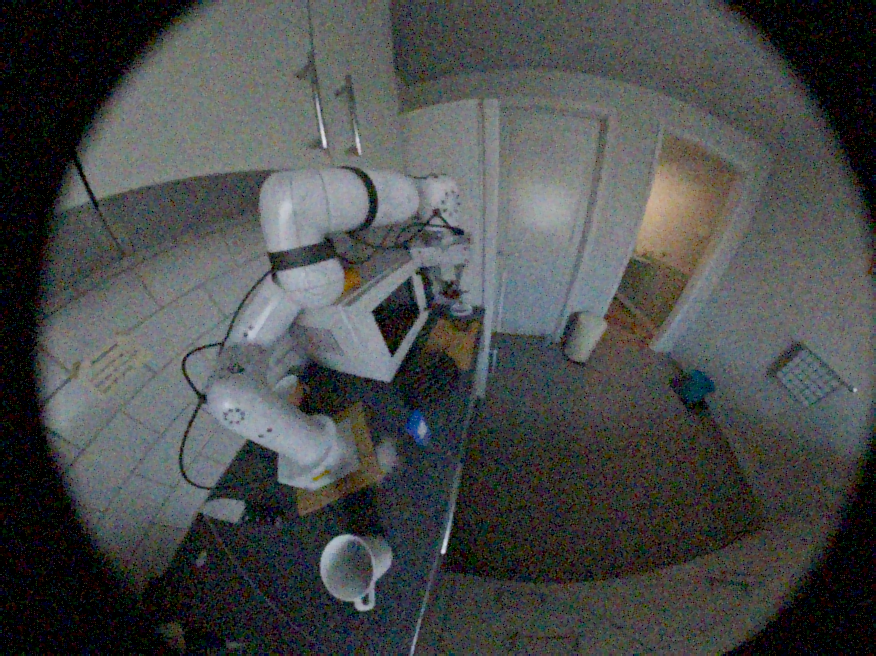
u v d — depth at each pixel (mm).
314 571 129
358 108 218
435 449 324
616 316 2186
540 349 1768
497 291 1682
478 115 347
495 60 454
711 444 686
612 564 423
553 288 1530
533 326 1859
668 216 1384
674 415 976
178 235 127
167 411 122
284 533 163
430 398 402
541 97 597
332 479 251
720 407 789
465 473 944
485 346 954
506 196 1133
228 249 238
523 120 756
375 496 248
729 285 773
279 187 97
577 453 957
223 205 149
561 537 602
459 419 375
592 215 1008
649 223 1742
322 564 108
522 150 893
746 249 562
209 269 206
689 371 1200
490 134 369
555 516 695
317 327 352
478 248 620
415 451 321
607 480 781
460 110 332
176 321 151
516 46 345
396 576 149
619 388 1294
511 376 1525
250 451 269
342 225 167
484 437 1123
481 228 580
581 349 1459
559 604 240
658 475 699
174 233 112
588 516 654
